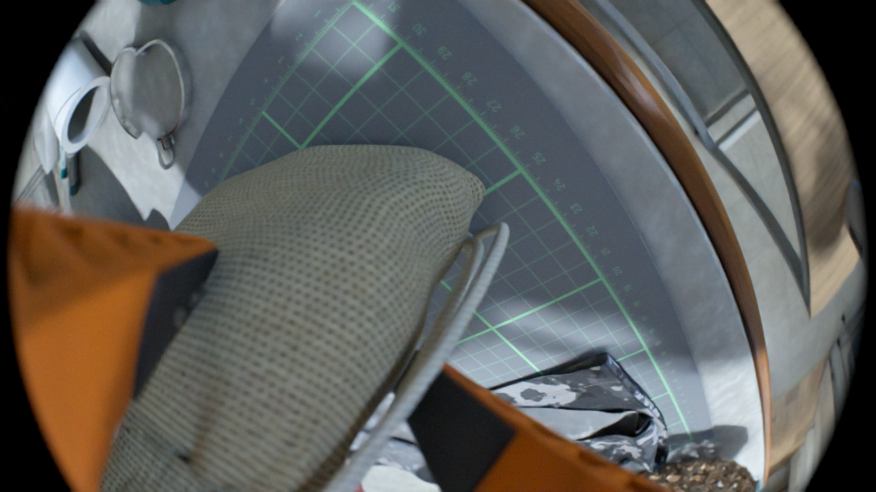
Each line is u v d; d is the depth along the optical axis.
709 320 0.128
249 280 0.058
